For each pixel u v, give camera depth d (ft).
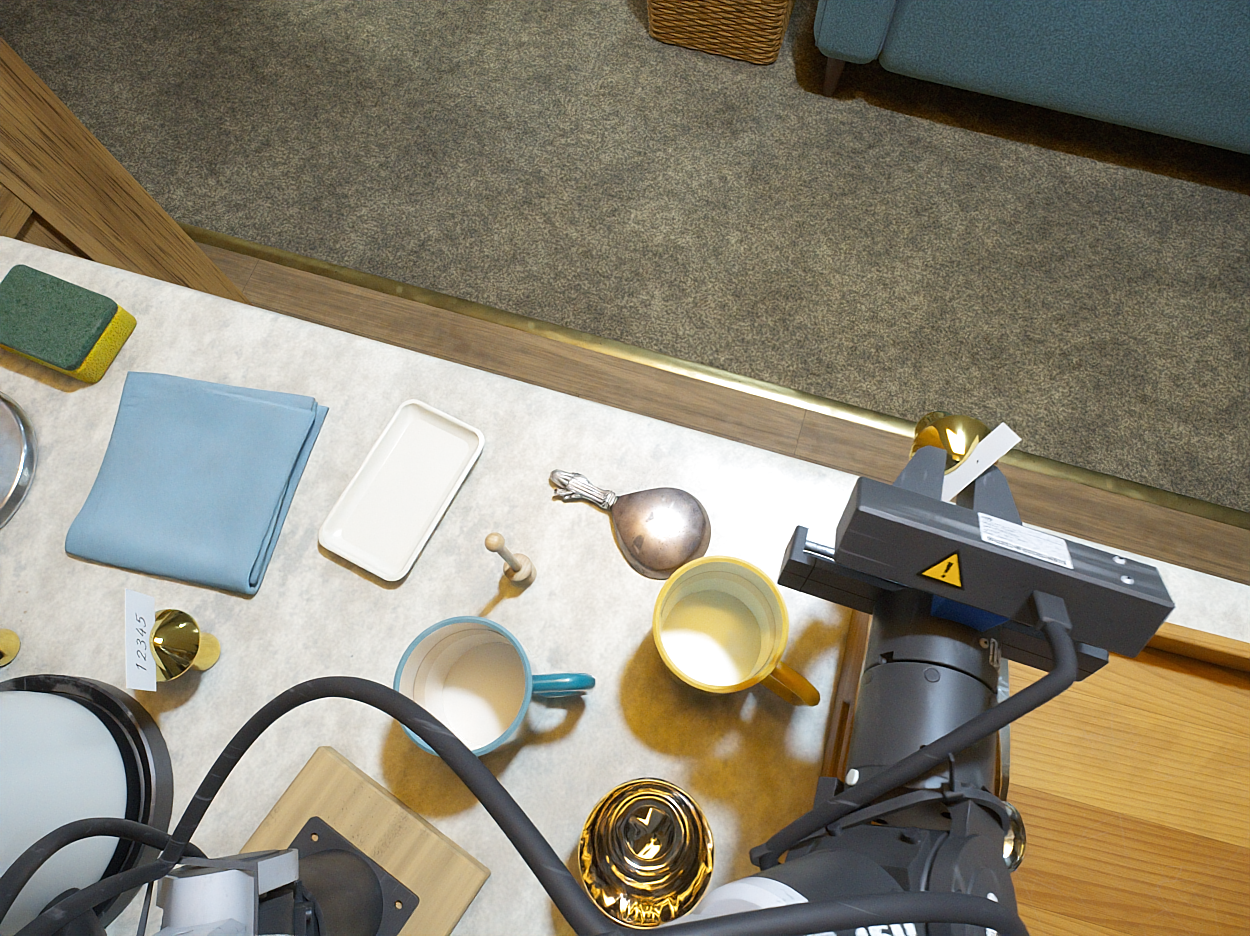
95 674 1.841
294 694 0.935
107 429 2.025
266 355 2.081
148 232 3.223
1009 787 1.718
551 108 5.996
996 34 4.941
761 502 1.947
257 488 1.923
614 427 2.008
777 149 5.861
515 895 1.693
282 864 1.261
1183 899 1.650
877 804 0.987
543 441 2.001
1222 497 5.027
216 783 1.044
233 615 1.879
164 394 1.999
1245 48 4.568
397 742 1.789
